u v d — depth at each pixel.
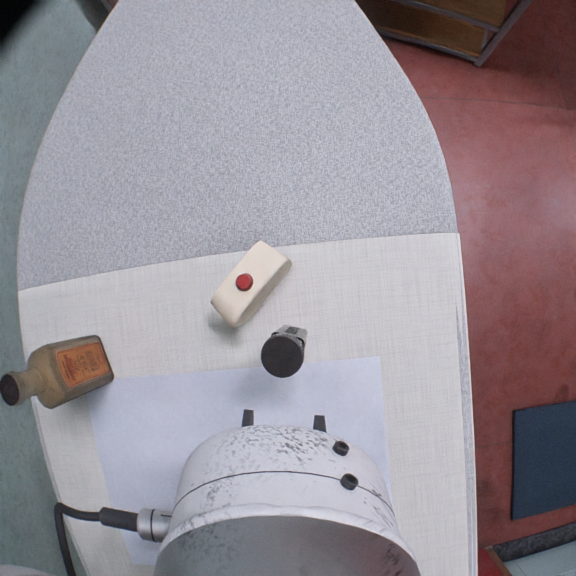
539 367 1.297
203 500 0.109
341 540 0.090
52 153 0.260
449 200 0.322
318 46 0.293
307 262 0.306
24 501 0.309
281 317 0.306
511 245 1.253
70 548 0.371
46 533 0.332
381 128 0.307
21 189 0.348
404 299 0.319
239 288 0.242
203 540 0.084
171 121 0.279
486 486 1.300
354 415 0.319
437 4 0.917
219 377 0.301
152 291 0.288
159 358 0.292
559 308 1.295
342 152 0.304
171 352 0.294
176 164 0.284
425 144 0.314
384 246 0.314
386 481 0.327
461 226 1.224
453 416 0.332
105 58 0.260
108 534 0.291
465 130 1.205
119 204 0.278
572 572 1.189
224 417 0.304
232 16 0.277
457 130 1.201
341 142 0.303
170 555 0.084
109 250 0.279
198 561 0.078
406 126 0.310
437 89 1.181
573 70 1.251
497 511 1.315
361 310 0.315
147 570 0.299
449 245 0.322
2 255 0.321
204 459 0.127
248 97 0.288
